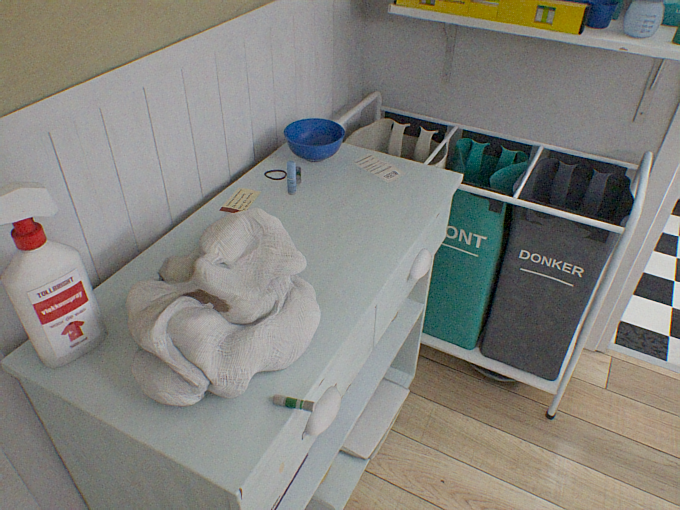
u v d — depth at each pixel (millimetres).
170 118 972
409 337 1489
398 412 1466
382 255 953
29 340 791
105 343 789
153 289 715
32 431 913
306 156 1157
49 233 822
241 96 1136
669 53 1022
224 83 1074
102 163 869
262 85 1190
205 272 688
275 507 975
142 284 718
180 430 682
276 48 1193
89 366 757
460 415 1577
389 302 1000
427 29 1461
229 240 765
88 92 789
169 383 679
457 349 1623
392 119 1610
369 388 1190
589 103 1373
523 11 1103
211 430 682
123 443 740
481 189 1279
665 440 1524
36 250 661
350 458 1371
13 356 768
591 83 1346
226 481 631
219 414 700
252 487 685
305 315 751
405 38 1503
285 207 1062
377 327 979
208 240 768
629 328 1852
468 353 1612
